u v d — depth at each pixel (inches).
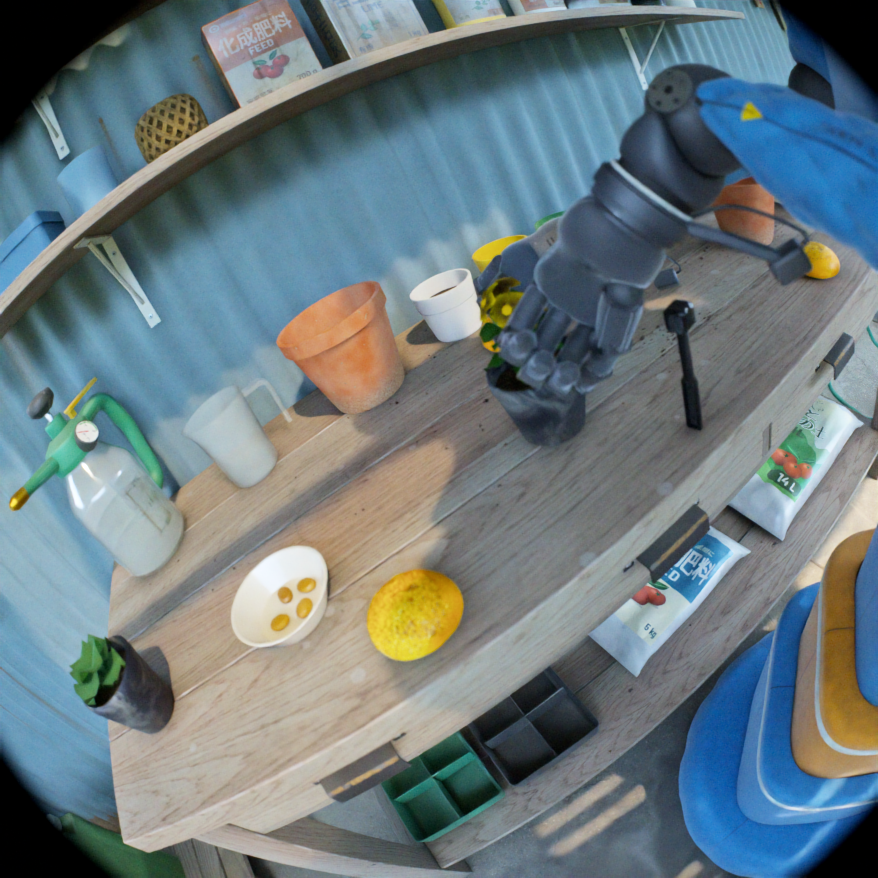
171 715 14.98
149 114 15.02
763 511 37.14
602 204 9.87
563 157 31.82
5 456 21.99
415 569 16.56
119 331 23.86
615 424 17.96
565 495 16.44
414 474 20.35
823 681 13.47
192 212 23.15
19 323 19.73
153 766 13.20
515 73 27.74
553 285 13.10
